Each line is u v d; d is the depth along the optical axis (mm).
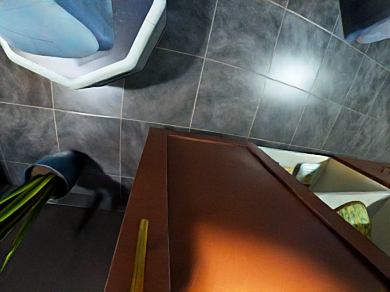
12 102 572
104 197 849
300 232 252
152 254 170
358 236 248
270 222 267
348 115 908
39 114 615
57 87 587
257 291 154
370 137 1045
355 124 954
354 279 176
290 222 274
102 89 627
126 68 398
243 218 268
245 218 269
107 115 677
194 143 578
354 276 180
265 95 757
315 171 842
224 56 653
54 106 615
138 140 750
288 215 293
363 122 962
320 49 696
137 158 788
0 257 438
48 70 356
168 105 706
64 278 447
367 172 683
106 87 627
